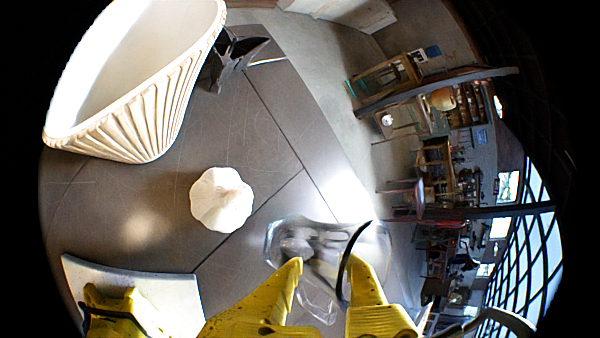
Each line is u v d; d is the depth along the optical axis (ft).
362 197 0.890
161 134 0.219
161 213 0.337
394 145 7.358
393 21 6.452
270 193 0.558
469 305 14.165
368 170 5.493
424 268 11.462
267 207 0.547
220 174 0.352
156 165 0.334
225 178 0.355
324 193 0.711
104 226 0.204
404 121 9.210
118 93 0.184
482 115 6.867
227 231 0.375
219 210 0.328
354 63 5.991
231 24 2.616
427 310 1.035
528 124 2.213
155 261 0.304
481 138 8.174
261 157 0.546
